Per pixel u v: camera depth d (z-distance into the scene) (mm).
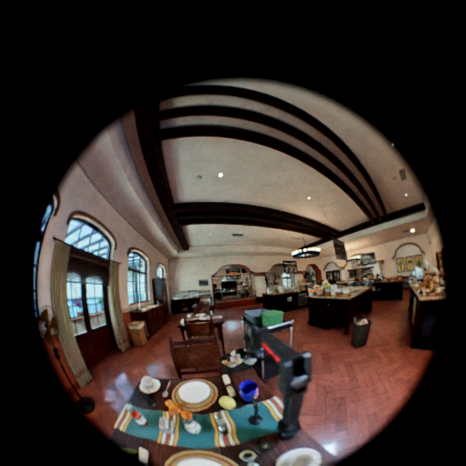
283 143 1016
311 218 4120
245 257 8490
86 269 935
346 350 1393
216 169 1843
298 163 1564
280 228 4819
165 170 1455
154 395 378
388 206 1399
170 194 2231
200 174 1910
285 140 1002
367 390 395
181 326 1941
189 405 378
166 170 1482
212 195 2776
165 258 6370
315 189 2352
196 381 607
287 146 1044
